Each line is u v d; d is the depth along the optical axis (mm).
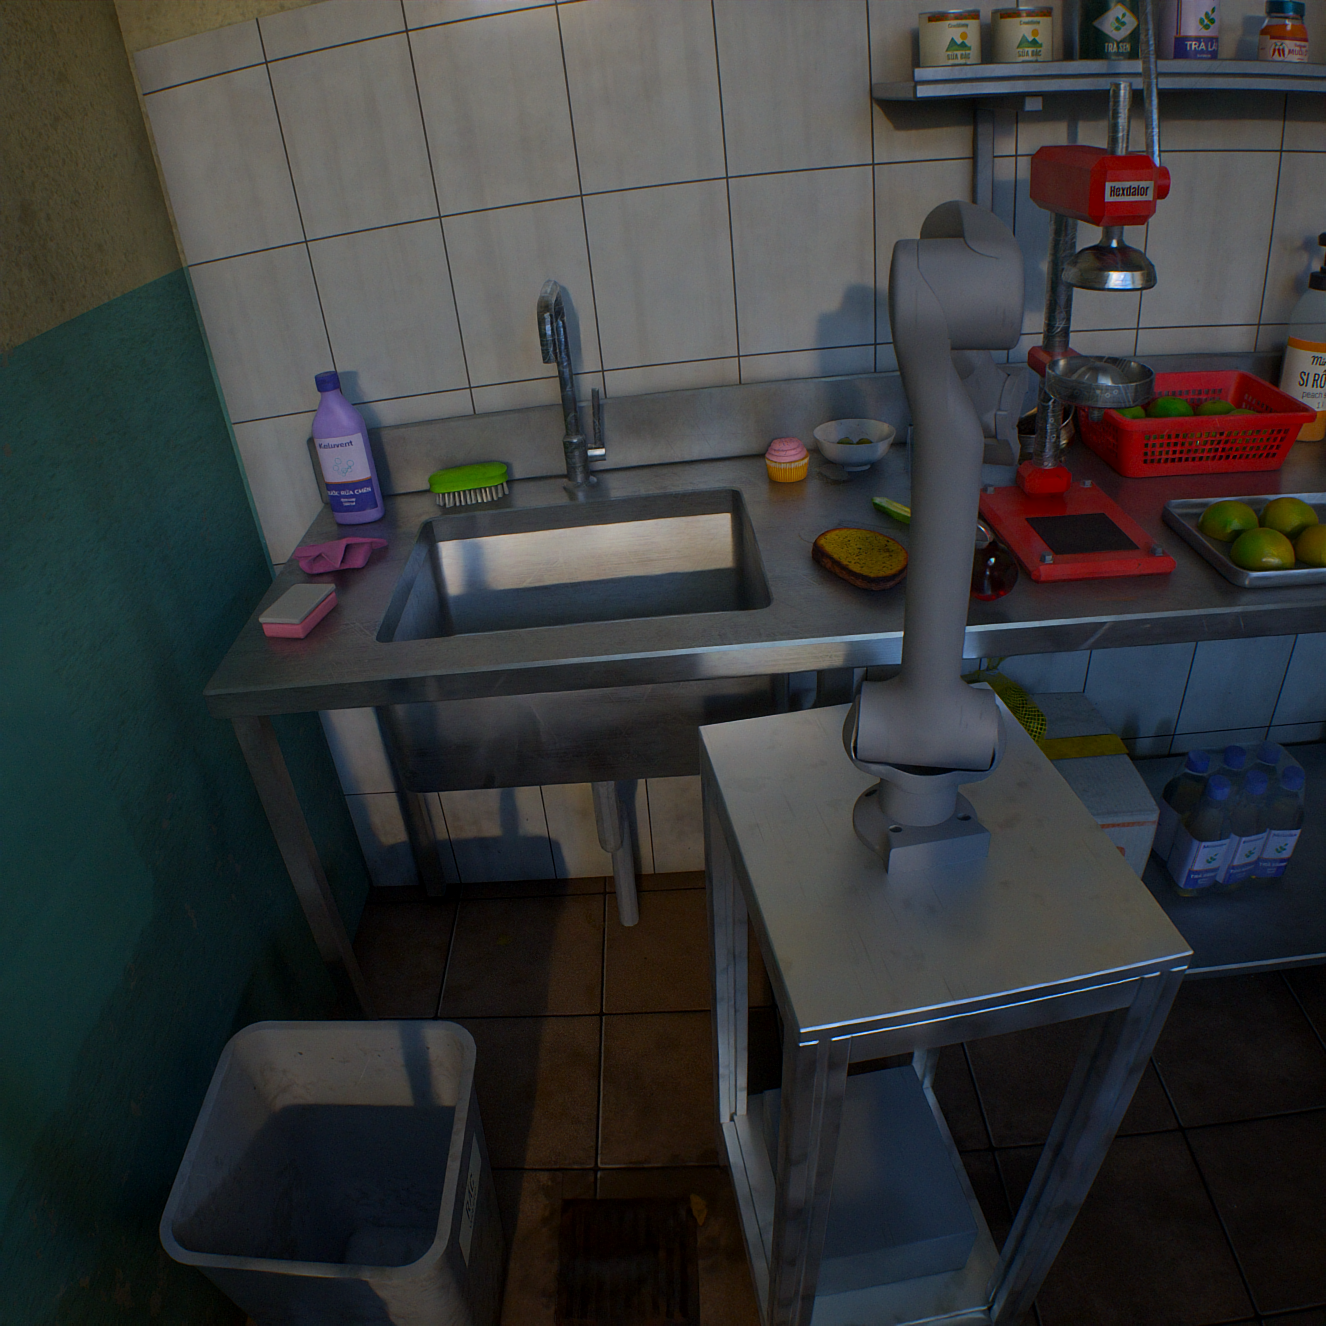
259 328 1401
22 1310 832
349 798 1900
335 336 1400
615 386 1405
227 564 1472
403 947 1874
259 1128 1170
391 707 1150
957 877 750
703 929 1791
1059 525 1054
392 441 1468
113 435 1161
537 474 1477
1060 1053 1427
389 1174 1297
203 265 1353
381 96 1206
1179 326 1251
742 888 847
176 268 1340
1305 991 1404
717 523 1378
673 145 1210
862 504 1230
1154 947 653
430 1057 1151
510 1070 1596
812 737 934
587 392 1414
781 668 996
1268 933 1268
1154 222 1179
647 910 1855
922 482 600
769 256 1278
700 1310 1209
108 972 1068
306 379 1441
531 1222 1359
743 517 1311
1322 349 1137
